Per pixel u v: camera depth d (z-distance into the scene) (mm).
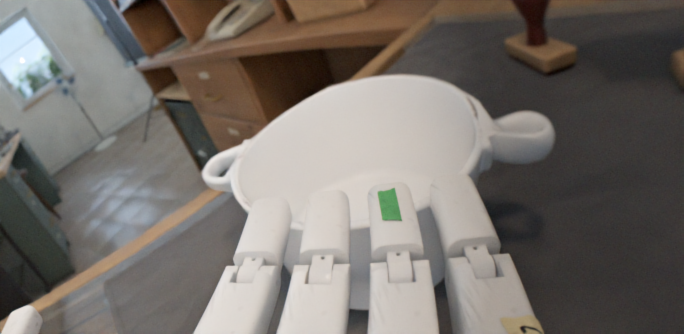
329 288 60
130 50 3380
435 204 56
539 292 57
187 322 219
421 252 52
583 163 56
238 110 1108
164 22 1828
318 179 211
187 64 1265
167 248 306
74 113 4697
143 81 4562
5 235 2106
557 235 59
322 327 54
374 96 163
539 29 87
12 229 2191
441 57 200
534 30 91
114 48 4419
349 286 60
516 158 64
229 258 241
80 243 2605
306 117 203
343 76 867
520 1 90
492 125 73
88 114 4703
